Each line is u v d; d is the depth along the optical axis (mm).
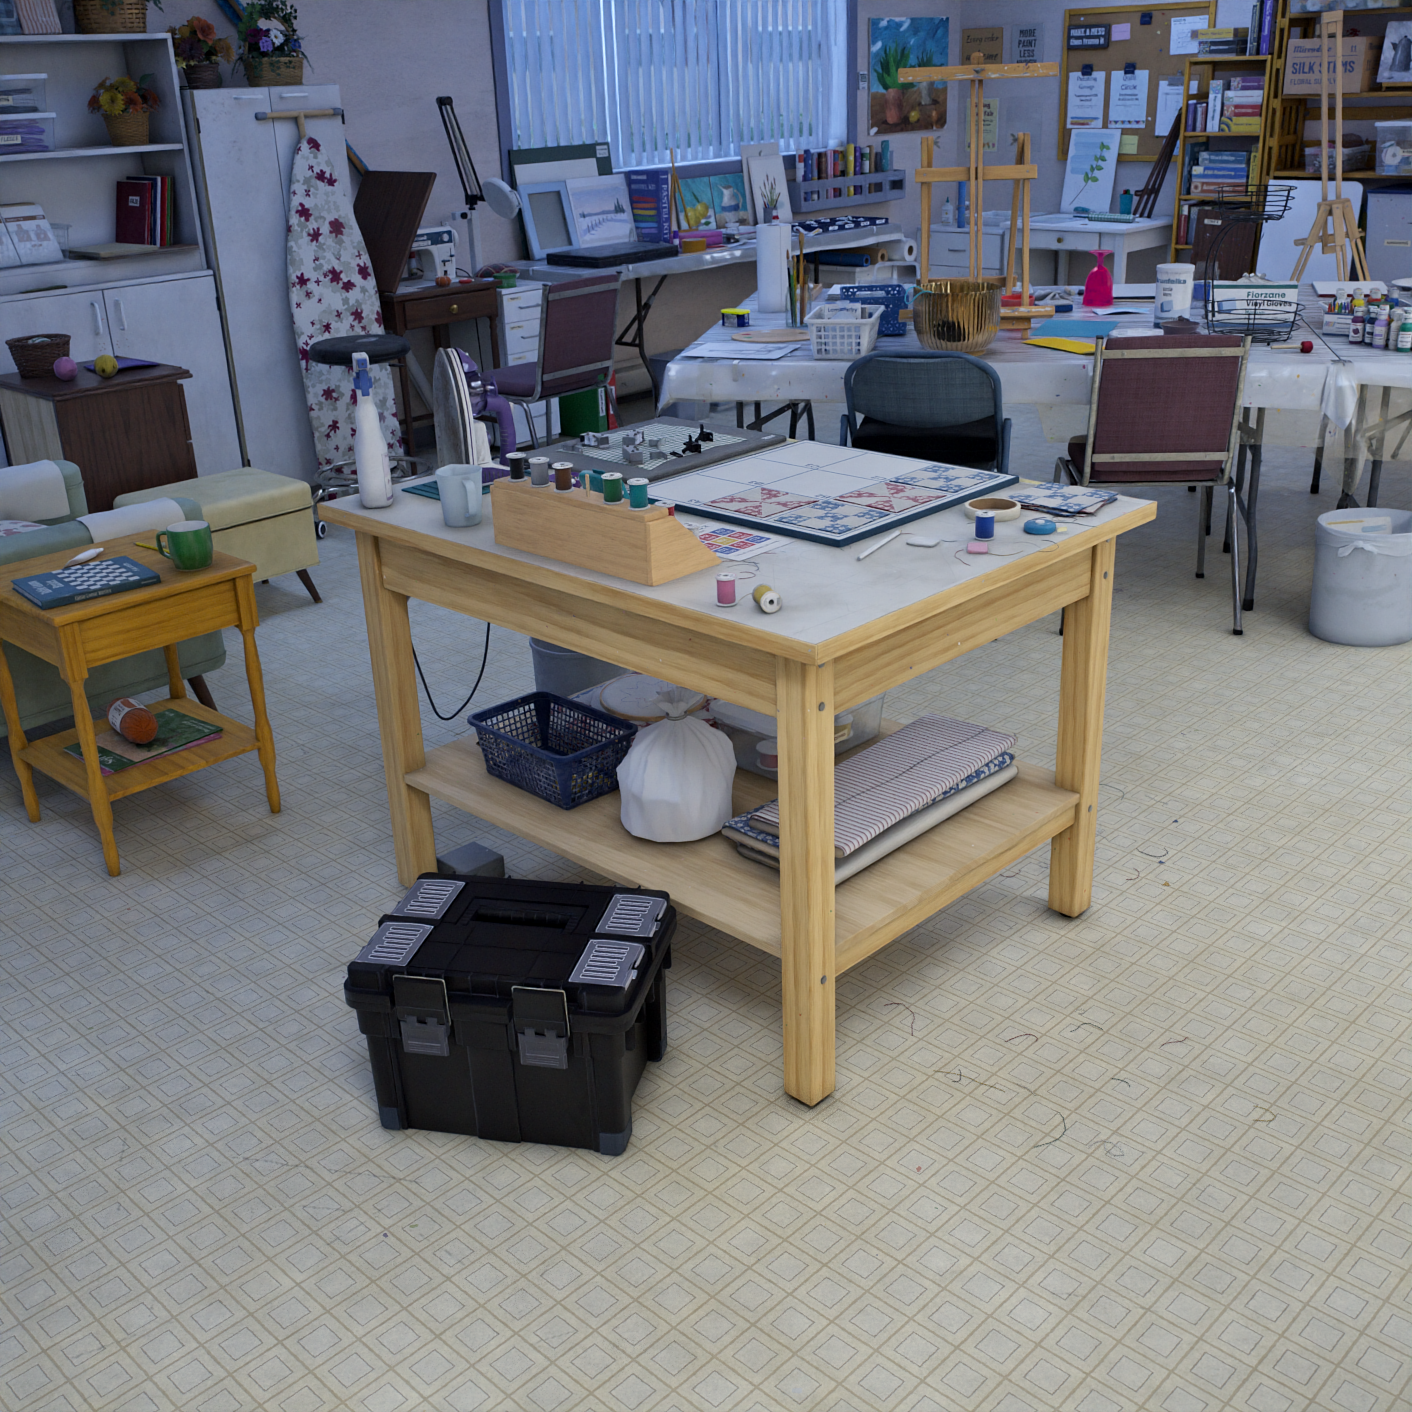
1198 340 4004
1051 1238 2143
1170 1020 2611
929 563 2363
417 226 5861
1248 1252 2104
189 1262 2165
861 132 8365
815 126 8188
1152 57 8001
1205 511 4653
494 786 2933
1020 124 8656
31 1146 2416
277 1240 2199
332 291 5731
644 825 2666
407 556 2770
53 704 3573
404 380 6018
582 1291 2085
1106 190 8327
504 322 6344
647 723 3070
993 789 2810
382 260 5941
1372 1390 1882
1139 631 4351
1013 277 4883
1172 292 4578
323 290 5705
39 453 4755
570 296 5550
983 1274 2085
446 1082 2363
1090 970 2762
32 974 2887
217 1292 2109
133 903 3123
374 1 6121
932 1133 2362
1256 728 3707
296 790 3591
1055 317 4958
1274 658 4122
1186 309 4603
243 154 5465
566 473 2403
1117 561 4951
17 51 5210
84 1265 2167
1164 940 2845
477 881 2538
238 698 4142
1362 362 4080
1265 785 3421
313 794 3567
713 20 7499
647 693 3178
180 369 4828
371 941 2383
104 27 5307
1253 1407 1865
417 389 6655
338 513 2796
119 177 5556
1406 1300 2013
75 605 3050
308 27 5949
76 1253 2190
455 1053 2336
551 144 6980
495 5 6504
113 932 3019
